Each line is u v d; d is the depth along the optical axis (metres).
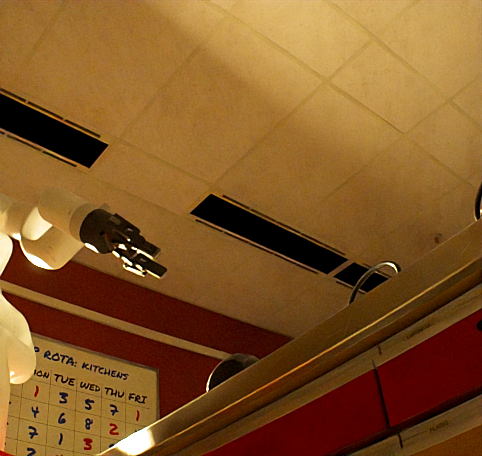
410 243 3.733
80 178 3.006
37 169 2.923
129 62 2.505
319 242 3.646
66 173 2.968
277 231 3.513
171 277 3.752
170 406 3.404
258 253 3.648
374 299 0.630
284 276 3.867
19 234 1.226
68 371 3.067
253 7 2.364
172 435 0.823
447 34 2.543
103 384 3.171
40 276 3.299
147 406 3.283
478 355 0.531
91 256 3.508
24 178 2.960
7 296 3.077
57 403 2.914
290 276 3.874
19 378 1.262
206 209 3.300
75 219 1.082
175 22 2.380
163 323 3.739
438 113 2.907
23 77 2.492
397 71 2.685
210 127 2.840
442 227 3.640
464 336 0.551
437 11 2.446
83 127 2.779
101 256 3.517
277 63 2.592
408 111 2.882
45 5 2.241
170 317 3.809
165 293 3.880
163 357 3.582
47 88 2.555
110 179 3.035
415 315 0.617
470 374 0.530
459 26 2.513
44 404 2.860
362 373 0.632
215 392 0.783
